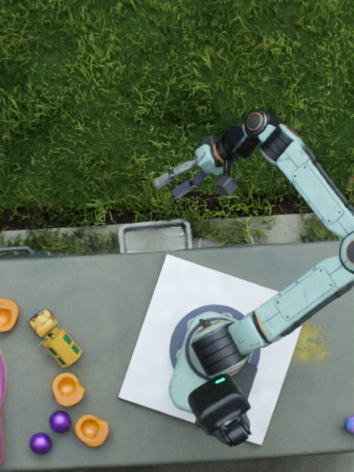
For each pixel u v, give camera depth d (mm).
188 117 2895
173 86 2903
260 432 2078
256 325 1745
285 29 2918
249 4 2925
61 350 2058
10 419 2095
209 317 1913
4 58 2872
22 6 2922
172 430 2094
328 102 2880
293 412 2098
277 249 2127
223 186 1759
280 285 2120
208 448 2091
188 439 2093
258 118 1764
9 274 2120
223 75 2882
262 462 2800
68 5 2892
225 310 2054
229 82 2904
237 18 2921
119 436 2093
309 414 2098
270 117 1766
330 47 2914
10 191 2876
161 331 2095
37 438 2053
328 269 1701
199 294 2102
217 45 2907
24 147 2887
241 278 2121
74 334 2110
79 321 2113
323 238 2827
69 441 2091
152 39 2914
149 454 2090
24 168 2881
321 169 1713
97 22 2918
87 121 2890
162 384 2086
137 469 2797
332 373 2105
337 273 1695
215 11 2922
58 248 2810
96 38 2914
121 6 2918
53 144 2887
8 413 2096
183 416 2080
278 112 2871
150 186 2878
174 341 2048
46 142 2888
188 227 2820
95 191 2852
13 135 2889
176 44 2913
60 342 2054
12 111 2847
